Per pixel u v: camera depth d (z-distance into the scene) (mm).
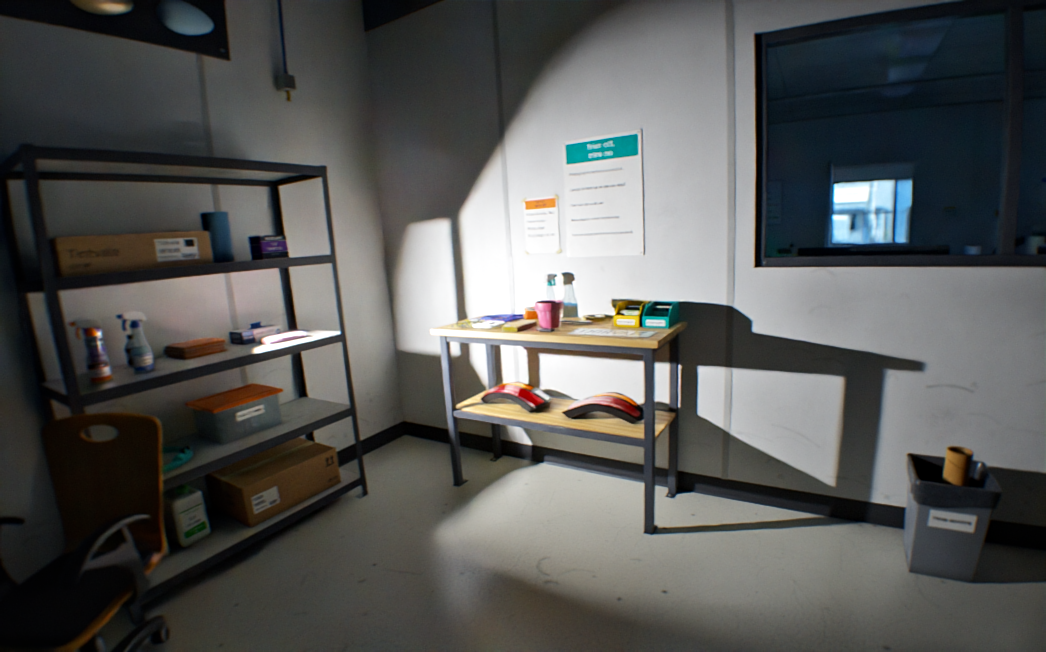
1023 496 1822
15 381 1734
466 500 2626
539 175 2663
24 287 1645
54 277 1503
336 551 2217
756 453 2363
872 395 2058
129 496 1518
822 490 2236
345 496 2730
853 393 2096
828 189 5406
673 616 1714
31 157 1420
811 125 6129
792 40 1986
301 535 2356
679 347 2459
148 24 2020
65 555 1460
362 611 1826
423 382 3416
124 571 1384
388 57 3025
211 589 1964
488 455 3176
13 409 1730
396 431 3538
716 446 2459
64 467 1505
